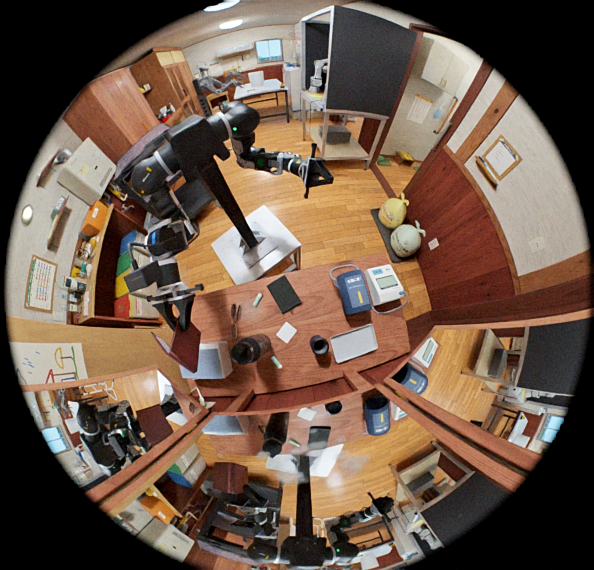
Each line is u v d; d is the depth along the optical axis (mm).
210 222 1538
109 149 486
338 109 827
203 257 1463
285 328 585
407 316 1325
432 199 972
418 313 1326
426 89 479
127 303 943
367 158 1453
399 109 893
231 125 273
